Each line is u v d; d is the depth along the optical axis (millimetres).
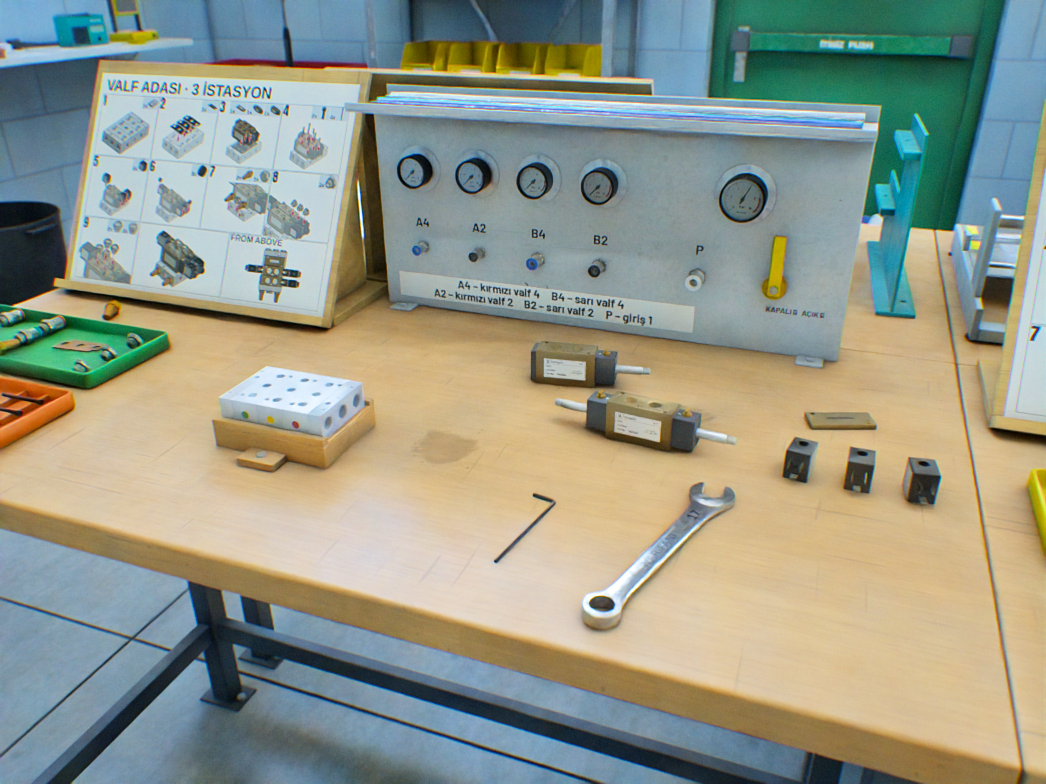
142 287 1180
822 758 1210
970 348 1031
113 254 1198
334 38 3775
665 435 808
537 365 940
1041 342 834
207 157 1155
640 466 791
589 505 734
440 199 1088
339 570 657
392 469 788
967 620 604
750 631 595
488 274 1110
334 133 1095
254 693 1708
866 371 974
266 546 684
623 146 978
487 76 1051
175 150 1173
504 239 1081
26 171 3205
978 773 505
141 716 1657
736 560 666
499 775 1533
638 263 1031
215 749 1586
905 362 996
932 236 1456
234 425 807
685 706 564
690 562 664
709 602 622
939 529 701
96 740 1368
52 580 2026
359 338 1066
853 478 747
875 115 907
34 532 746
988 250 1031
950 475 775
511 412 888
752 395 921
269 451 803
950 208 3316
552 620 605
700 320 1034
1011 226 1032
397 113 989
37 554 2116
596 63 3234
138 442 835
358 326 1102
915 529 701
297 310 1100
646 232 1011
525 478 773
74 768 1333
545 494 750
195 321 1120
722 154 943
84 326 1081
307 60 3866
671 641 586
